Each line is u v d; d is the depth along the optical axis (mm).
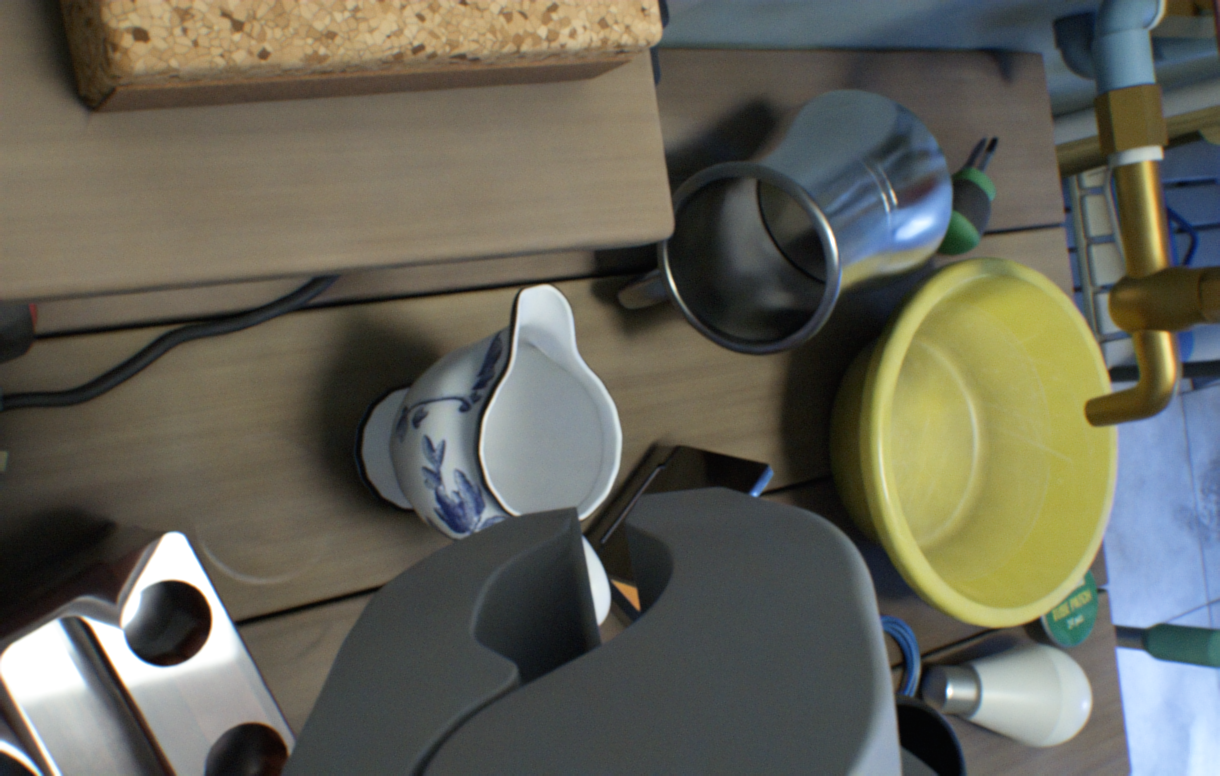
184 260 230
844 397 690
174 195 229
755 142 691
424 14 227
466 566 179
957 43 781
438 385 472
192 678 429
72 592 409
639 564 192
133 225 225
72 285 219
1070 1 708
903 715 642
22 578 461
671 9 460
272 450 534
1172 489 2325
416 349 573
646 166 288
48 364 487
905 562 636
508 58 243
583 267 625
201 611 445
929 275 665
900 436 737
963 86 788
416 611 163
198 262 231
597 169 281
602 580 471
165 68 202
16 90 215
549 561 190
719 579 157
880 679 129
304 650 537
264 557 530
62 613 407
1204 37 633
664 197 291
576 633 197
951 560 728
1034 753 795
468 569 177
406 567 565
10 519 477
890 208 590
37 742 401
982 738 769
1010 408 761
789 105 706
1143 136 583
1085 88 1051
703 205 593
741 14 628
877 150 597
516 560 180
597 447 516
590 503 480
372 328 561
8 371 479
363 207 249
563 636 193
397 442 486
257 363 532
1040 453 752
